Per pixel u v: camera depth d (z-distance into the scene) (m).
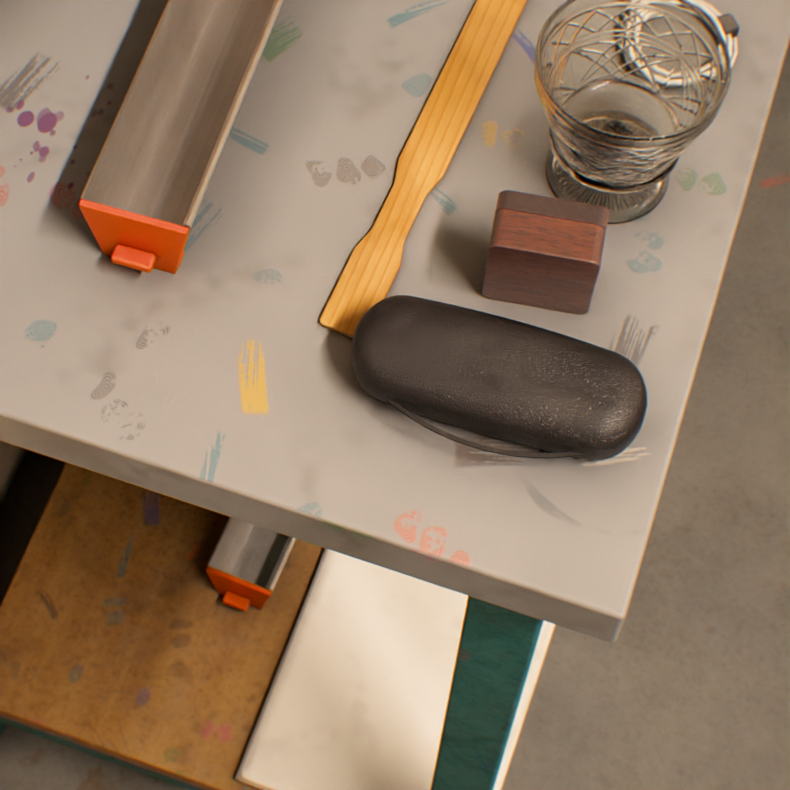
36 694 1.660
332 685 1.651
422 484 0.982
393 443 0.994
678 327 1.026
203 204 1.068
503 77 1.110
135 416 1.003
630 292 1.037
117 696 1.659
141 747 1.636
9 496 1.972
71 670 1.671
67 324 1.031
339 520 0.973
